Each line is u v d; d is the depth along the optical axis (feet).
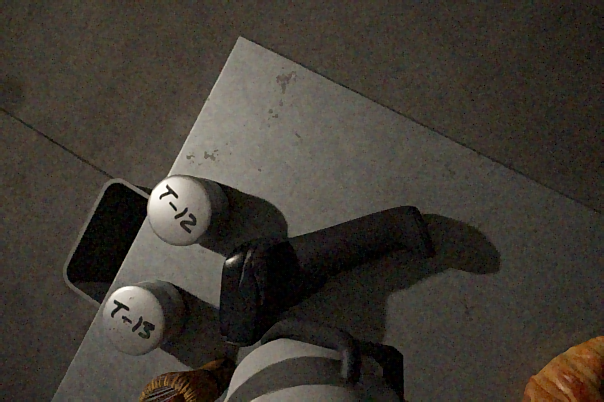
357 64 4.278
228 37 4.587
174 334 1.511
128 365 1.605
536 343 1.303
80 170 4.956
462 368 1.348
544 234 1.305
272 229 1.493
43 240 5.047
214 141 1.548
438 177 1.376
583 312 1.277
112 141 4.871
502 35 3.987
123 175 4.831
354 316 1.425
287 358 0.596
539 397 1.209
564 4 3.878
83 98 4.966
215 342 1.531
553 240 1.299
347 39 4.305
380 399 0.540
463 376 1.347
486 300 1.337
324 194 1.456
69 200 4.980
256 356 0.727
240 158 1.525
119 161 4.846
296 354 0.603
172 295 1.505
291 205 1.480
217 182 1.542
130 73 4.838
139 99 4.806
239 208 1.522
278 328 0.757
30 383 5.047
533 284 1.309
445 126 4.082
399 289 1.395
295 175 1.479
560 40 3.879
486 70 4.012
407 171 1.397
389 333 1.399
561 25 3.880
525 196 1.318
